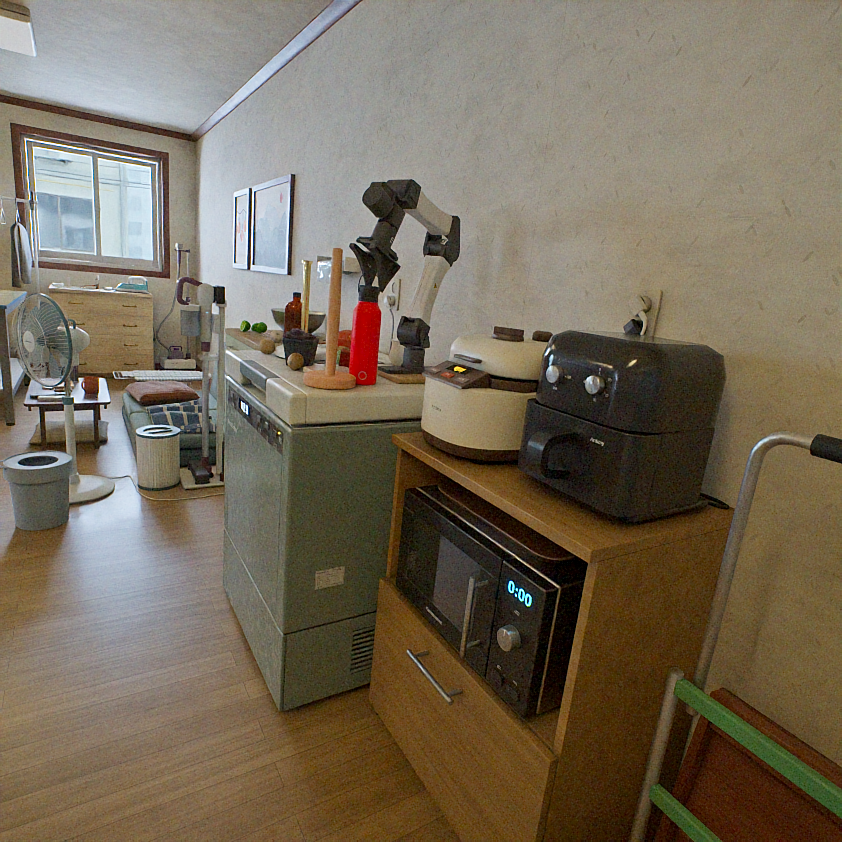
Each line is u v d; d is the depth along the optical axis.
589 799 1.002
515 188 1.536
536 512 0.930
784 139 0.955
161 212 5.422
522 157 1.507
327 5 2.439
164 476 2.801
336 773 1.319
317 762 1.343
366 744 1.409
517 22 1.500
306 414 1.267
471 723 1.090
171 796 1.222
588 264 1.330
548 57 1.410
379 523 1.453
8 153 4.659
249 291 3.927
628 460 0.856
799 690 0.974
